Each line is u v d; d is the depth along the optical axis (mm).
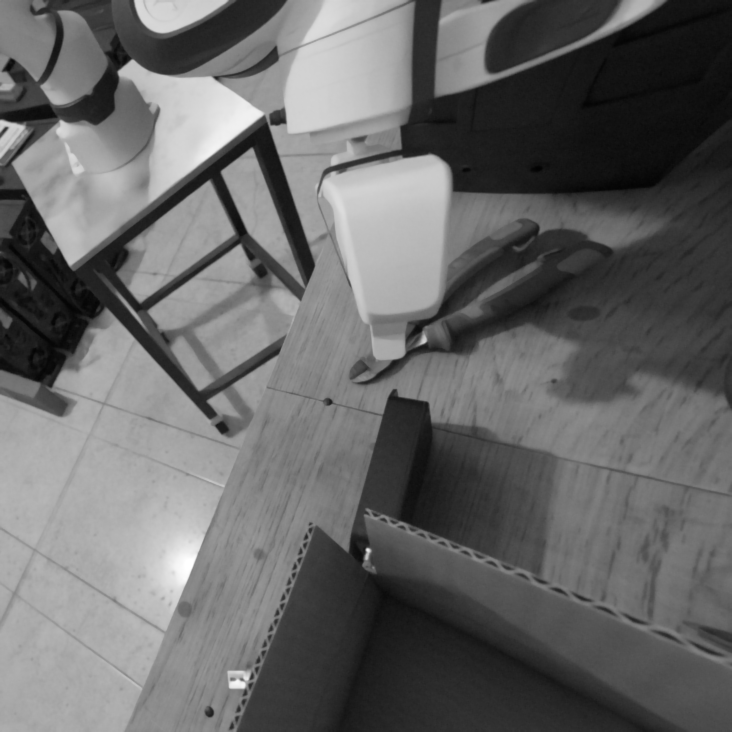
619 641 234
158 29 320
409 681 396
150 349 1127
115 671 1350
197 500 1431
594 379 426
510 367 452
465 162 509
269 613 466
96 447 1678
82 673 1392
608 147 454
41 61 802
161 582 1387
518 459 423
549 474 412
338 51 287
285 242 1642
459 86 282
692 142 452
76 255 903
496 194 522
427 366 485
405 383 489
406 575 309
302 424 522
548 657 296
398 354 342
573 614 233
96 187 956
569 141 458
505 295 455
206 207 1880
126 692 1313
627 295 443
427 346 492
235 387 1516
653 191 470
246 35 308
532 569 395
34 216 1678
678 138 441
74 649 1431
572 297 455
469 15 272
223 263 1732
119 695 1319
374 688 404
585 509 397
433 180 259
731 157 464
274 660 268
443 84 281
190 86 940
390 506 384
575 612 231
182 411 1572
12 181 1729
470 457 438
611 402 417
